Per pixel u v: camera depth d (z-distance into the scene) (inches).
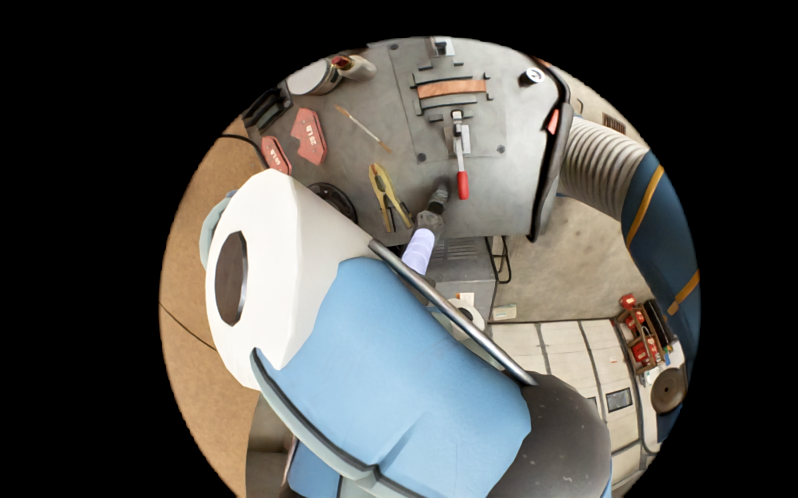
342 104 6.57
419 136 9.16
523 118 6.87
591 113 12.01
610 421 44.82
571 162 14.98
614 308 68.35
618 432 39.18
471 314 3.22
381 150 10.30
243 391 9.92
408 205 14.52
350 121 7.97
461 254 26.67
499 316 84.73
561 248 47.92
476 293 24.60
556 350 75.71
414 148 9.97
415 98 6.63
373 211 15.20
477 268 23.94
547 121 6.41
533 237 14.98
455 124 6.20
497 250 53.75
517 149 9.07
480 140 8.93
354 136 9.12
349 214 13.31
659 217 5.21
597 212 33.67
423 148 9.94
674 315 5.45
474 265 24.47
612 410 47.31
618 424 41.64
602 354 65.89
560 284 61.97
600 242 41.32
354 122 8.10
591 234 40.25
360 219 16.01
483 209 14.03
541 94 4.65
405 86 5.77
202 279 6.69
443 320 2.76
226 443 5.64
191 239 4.77
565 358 71.81
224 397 7.60
